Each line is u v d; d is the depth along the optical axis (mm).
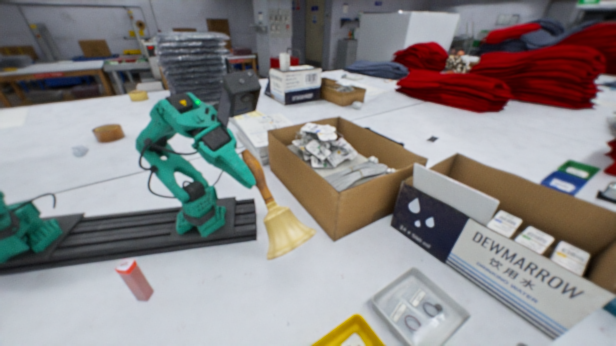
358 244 559
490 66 1605
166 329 404
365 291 462
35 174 805
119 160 887
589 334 400
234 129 1144
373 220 607
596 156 931
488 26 9711
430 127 1178
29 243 476
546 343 389
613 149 894
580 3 4297
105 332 399
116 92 5228
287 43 5742
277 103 1506
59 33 5541
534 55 1451
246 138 942
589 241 492
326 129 688
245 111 377
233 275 490
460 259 477
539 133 1121
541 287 377
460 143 1025
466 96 1401
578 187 746
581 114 1354
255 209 615
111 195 710
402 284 469
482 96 1341
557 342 390
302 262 517
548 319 384
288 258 525
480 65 1703
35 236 491
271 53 5651
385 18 3334
